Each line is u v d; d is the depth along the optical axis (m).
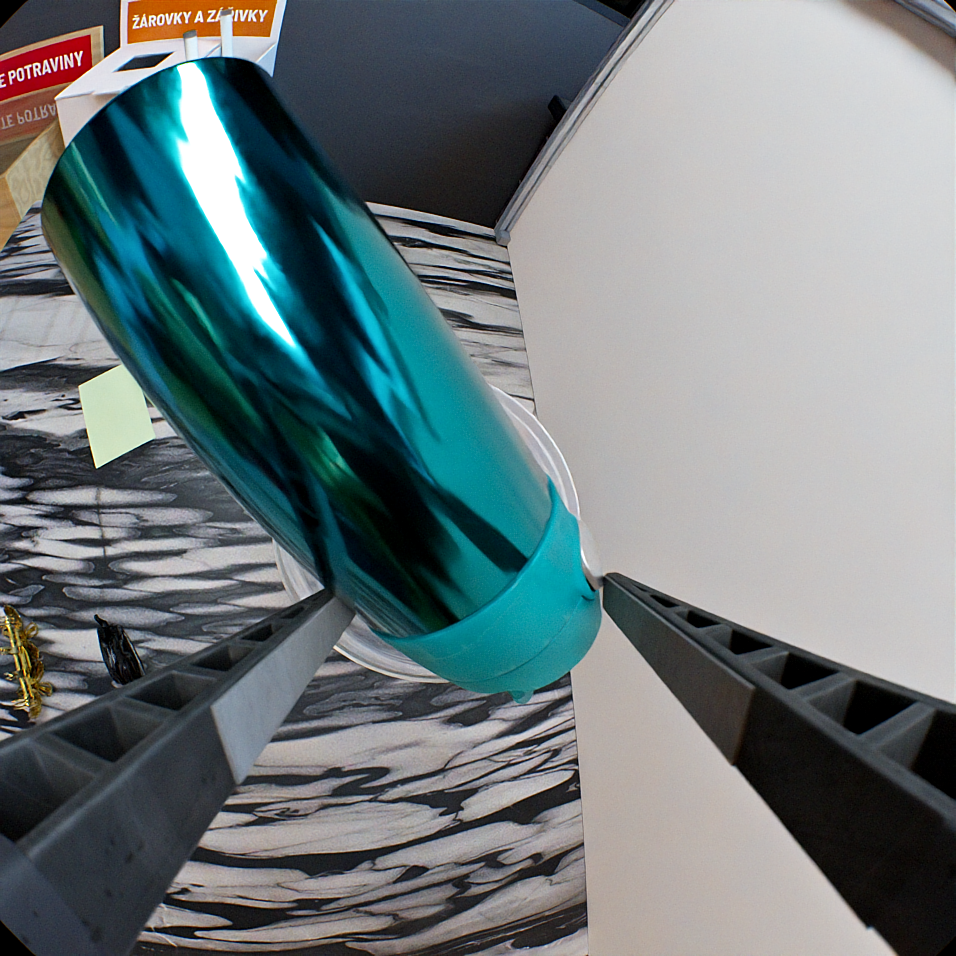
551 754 0.395
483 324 0.548
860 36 0.097
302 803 0.287
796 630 0.210
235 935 0.193
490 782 0.360
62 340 0.308
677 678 0.072
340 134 0.845
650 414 0.349
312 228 0.063
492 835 0.338
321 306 0.066
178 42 0.427
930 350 0.135
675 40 0.256
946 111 0.074
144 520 0.312
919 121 0.095
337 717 0.331
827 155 0.166
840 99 0.139
